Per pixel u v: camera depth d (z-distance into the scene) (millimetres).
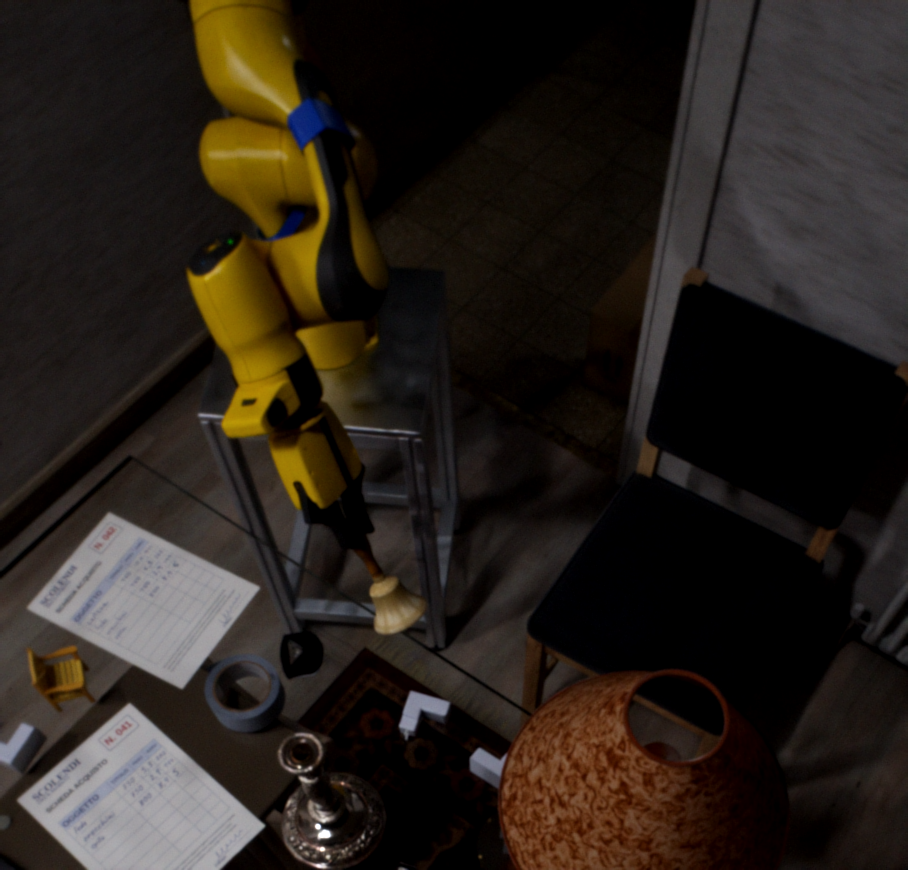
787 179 1621
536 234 2943
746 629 1871
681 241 1819
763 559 1939
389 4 2543
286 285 1080
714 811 979
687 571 1929
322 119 1031
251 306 1033
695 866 1019
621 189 3032
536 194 3010
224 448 1745
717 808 978
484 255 2902
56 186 2046
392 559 2481
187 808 1408
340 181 1050
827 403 1652
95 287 2265
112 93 2036
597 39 3309
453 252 2902
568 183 3034
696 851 1005
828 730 2340
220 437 1719
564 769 1028
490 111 3141
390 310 1777
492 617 2426
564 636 1862
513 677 2364
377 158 2832
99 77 1993
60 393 2348
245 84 1036
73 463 2488
